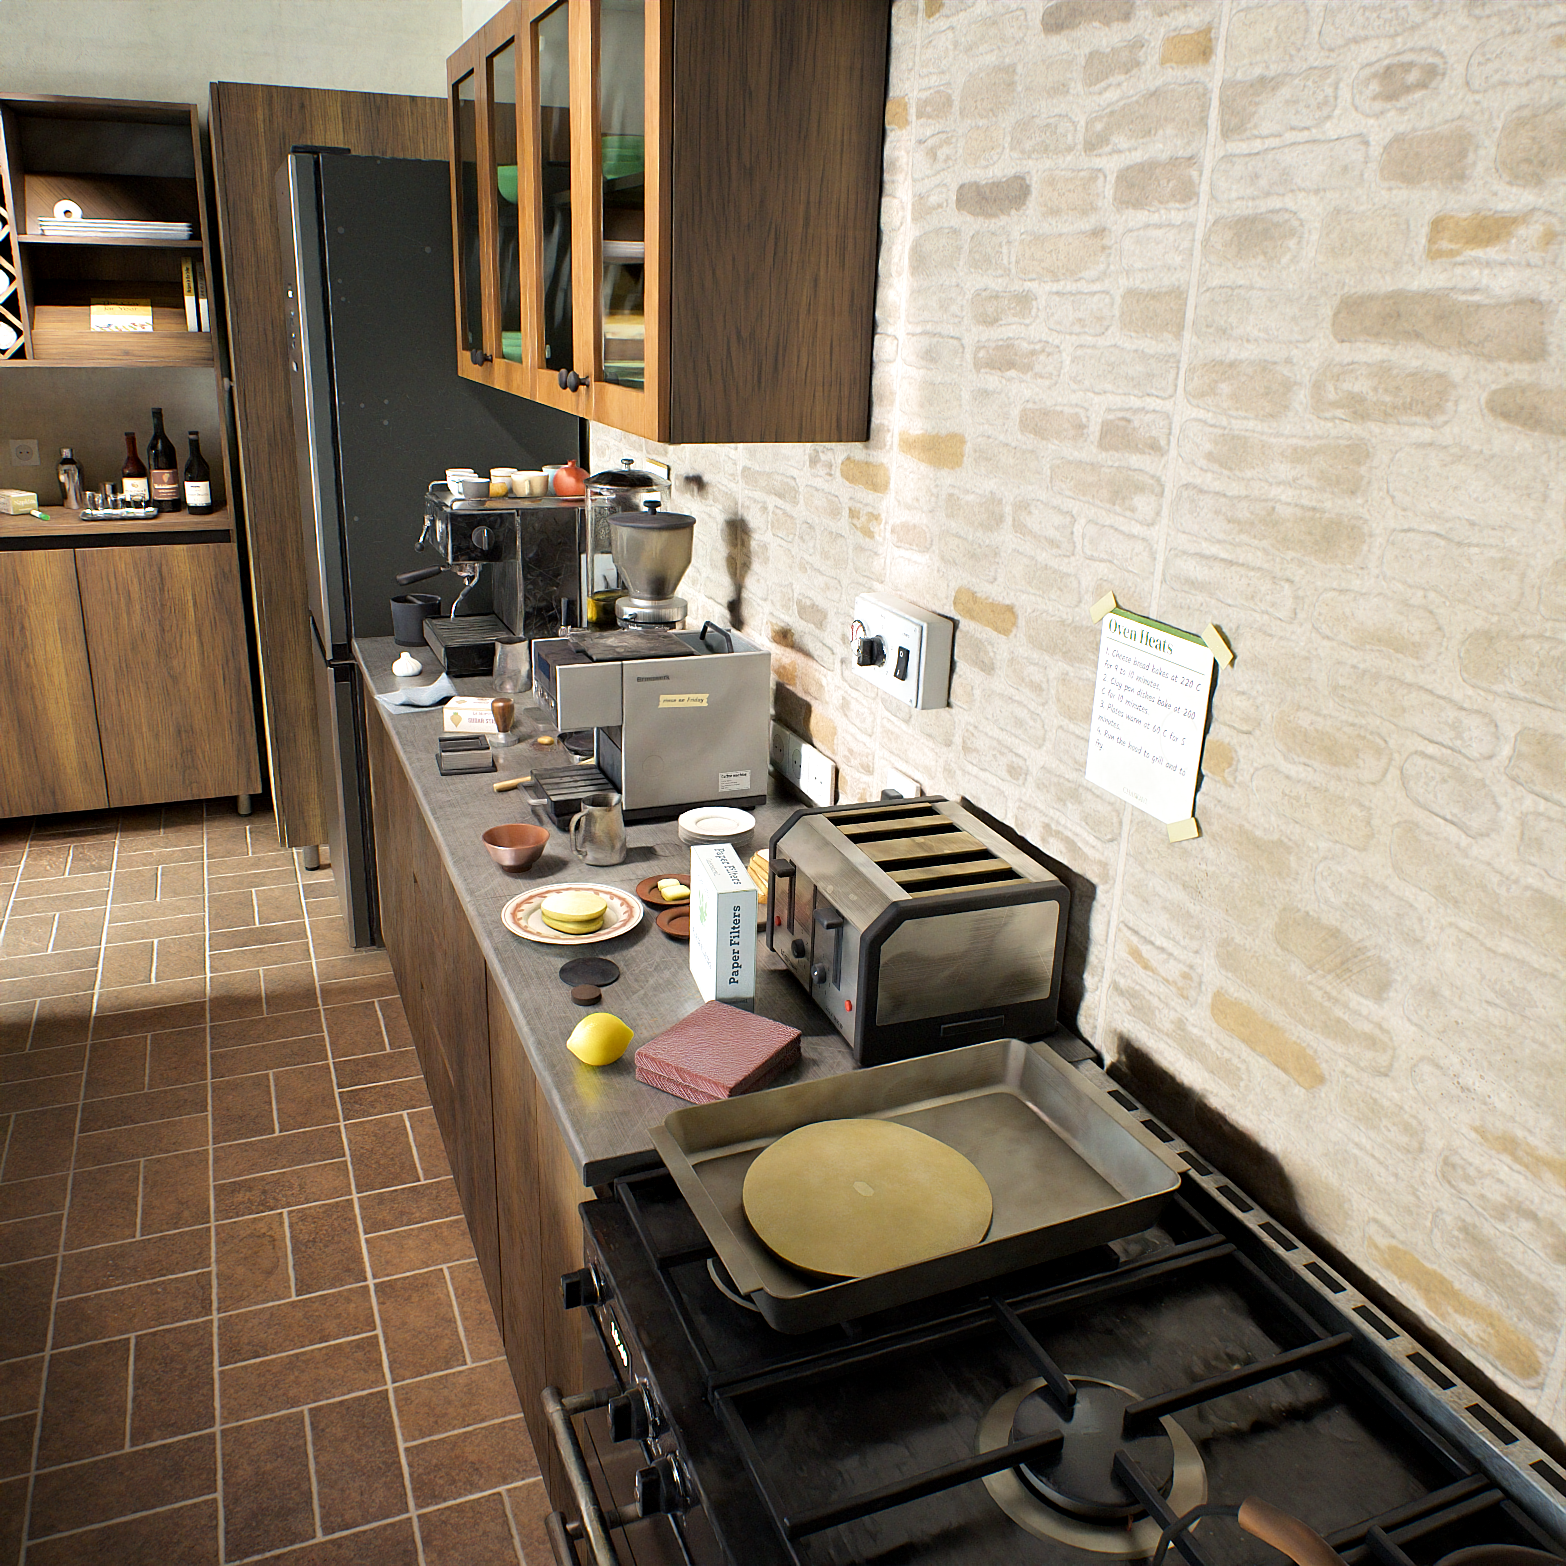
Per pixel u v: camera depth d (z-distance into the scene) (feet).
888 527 6.275
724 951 5.084
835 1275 3.763
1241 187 3.921
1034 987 5.037
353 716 11.109
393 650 10.411
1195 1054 4.541
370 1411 7.030
